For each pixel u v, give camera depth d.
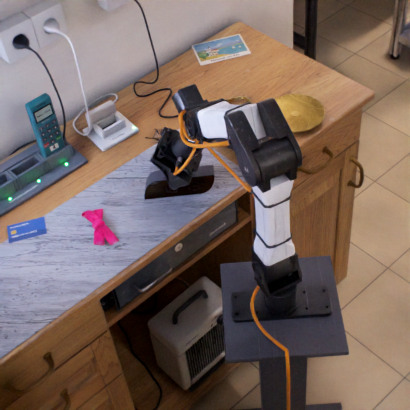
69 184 1.685
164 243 1.532
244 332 1.398
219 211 1.610
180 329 1.974
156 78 1.848
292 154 1.161
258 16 2.186
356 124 1.875
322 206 1.984
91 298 1.450
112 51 1.857
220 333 2.191
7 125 1.748
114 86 1.925
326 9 3.634
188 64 1.977
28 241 1.568
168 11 1.921
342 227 2.143
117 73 1.908
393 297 2.389
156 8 1.886
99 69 1.858
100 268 1.497
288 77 1.896
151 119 1.825
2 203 1.644
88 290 1.460
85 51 1.797
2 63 1.649
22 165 1.683
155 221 1.576
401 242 2.548
